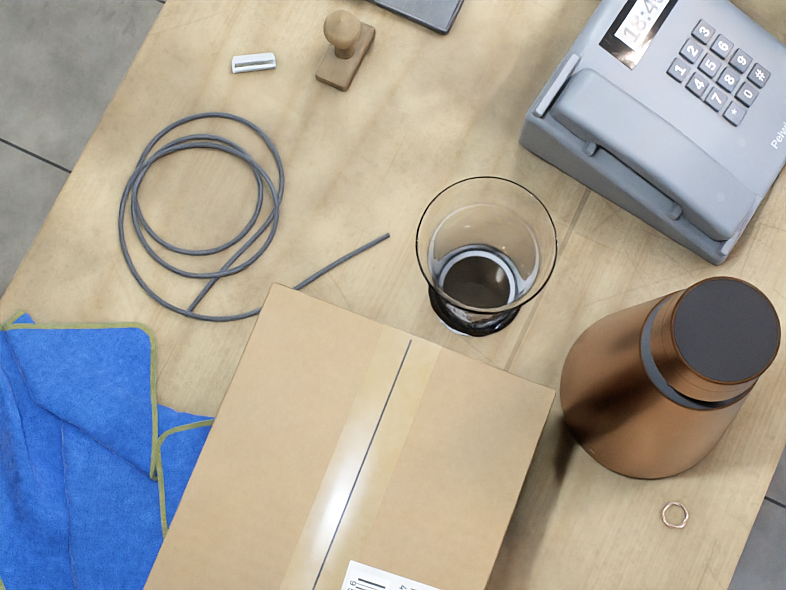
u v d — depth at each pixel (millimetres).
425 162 1078
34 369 1023
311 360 898
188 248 1065
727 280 765
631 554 998
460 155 1078
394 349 898
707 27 1041
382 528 870
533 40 1101
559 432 1022
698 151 994
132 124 1092
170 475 1011
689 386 776
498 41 1102
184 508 876
